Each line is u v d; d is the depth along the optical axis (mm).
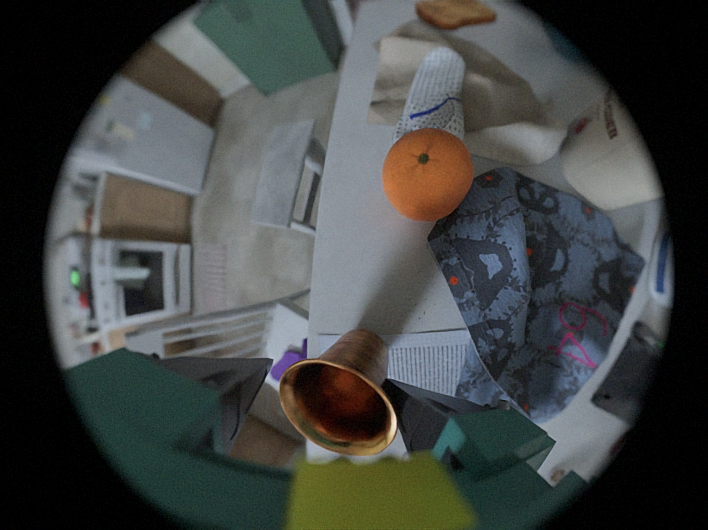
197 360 52
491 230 117
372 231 171
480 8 88
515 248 109
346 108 170
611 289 86
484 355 123
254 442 1011
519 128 103
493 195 114
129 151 633
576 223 106
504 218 110
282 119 1064
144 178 835
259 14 408
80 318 634
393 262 167
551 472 103
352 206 175
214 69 917
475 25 106
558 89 92
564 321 104
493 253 121
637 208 75
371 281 174
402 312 167
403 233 162
